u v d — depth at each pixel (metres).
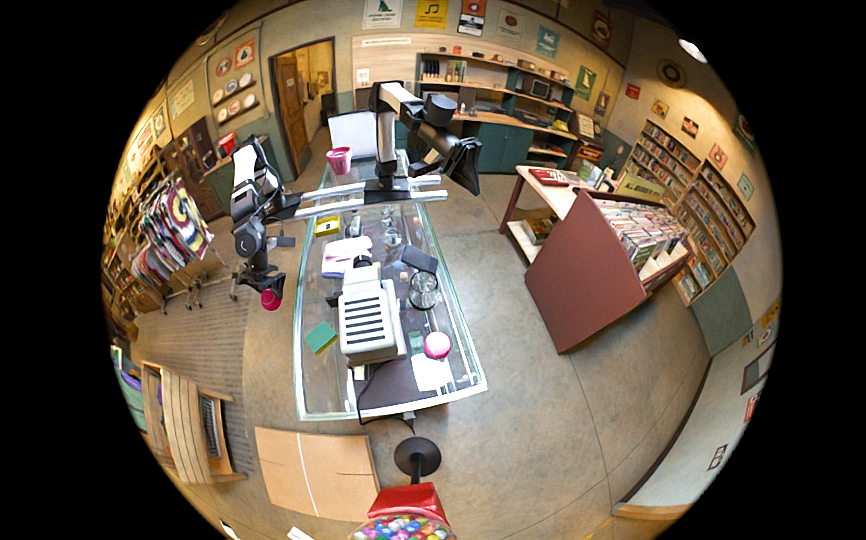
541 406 1.248
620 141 2.767
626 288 0.857
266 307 0.450
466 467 0.988
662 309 1.826
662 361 1.400
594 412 1.186
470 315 1.647
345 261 0.637
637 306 1.823
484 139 2.419
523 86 2.214
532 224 1.940
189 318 1.170
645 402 1.161
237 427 0.808
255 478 0.587
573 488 0.803
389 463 0.967
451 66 1.788
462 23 1.352
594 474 0.844
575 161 2.963
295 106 2.098
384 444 1.044
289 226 2.053
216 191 1.682
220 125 1.270
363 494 0.737
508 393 1.308
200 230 0.932
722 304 1.160
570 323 1.338
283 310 1.486
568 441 1.067
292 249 1.865
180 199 0.628
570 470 0.913
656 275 0.850
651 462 0.717
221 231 1.947
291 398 1.103
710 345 1.333
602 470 0.849
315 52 2.618
